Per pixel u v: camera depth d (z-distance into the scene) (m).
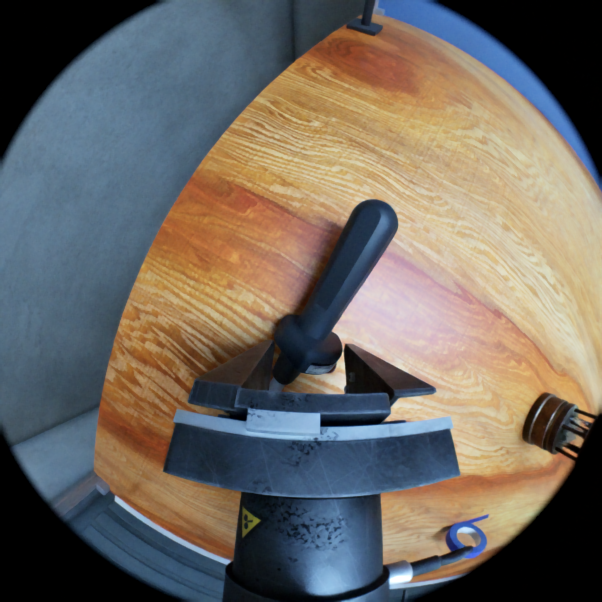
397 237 0.203
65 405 0.547
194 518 0.193
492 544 0.167
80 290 0.525
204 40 0.366
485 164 0.204
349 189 0.206
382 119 0.209
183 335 0.203
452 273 0.200
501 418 0.189
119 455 0.199
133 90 0.330
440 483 0.188
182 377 0.202
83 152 0.323
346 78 0.214
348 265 0.143
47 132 0.199
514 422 0.188
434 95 0.211
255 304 0.203
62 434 0.487
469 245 0.200
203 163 0.211
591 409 0.174
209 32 0.351
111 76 0.246
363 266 0.141
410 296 0.200
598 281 0.189
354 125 0.209
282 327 0.161
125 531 0.321
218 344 0.202
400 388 0.074
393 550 0.182
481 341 0.196
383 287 0.201
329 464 0.054
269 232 0.206
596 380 0.178
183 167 0.723
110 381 0.203
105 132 0.347
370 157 0.207
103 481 0.194
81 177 0.360
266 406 0.064
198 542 0.190
